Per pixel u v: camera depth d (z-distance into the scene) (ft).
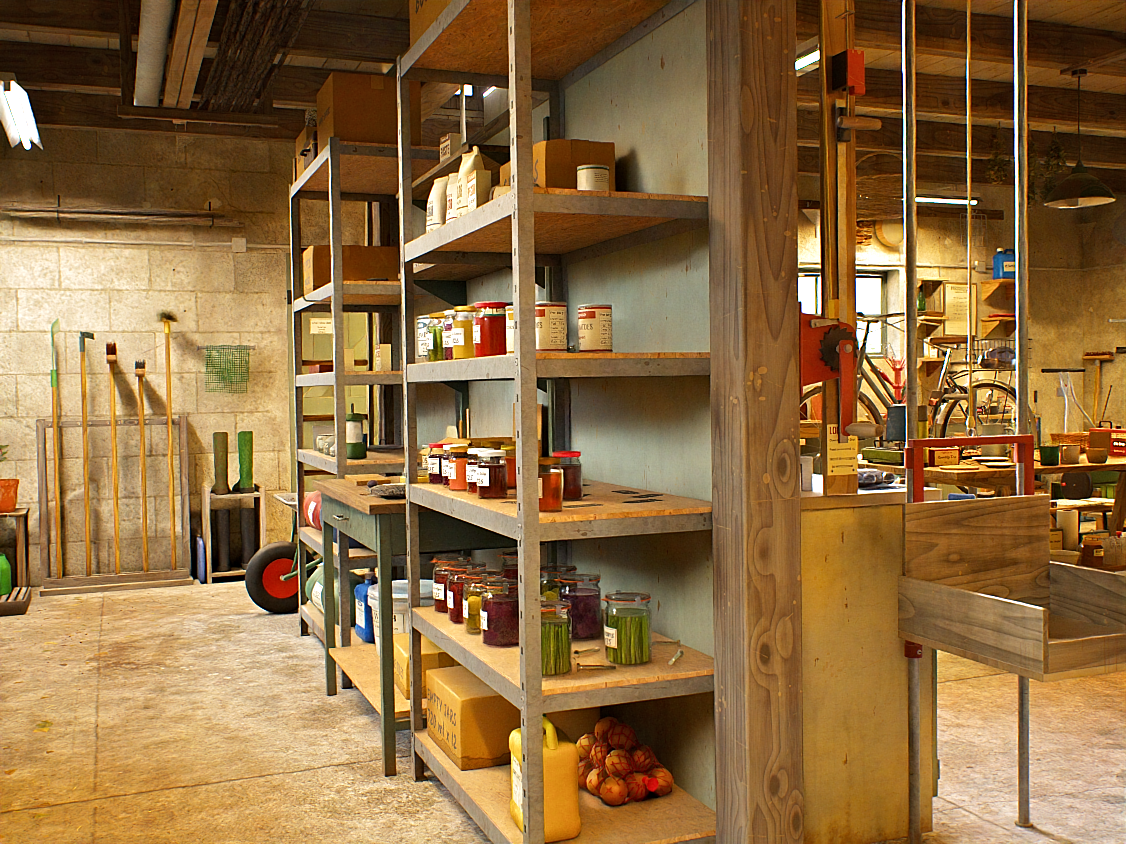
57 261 21.776
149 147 22.338
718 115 7.769
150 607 19.524
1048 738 11.615
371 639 14.413
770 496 7.668
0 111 17.018
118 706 13.384
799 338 7.742
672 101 8.959
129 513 22.364
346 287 13.891
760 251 7.593
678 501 8.555
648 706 9.673
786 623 7.739
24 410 21.627
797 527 7.753
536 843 7.699
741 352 7.577
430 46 9.934
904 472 15.723
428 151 14.230
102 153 22.025
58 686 14.347
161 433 22.549
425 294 14.260
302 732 12.246
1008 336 30.284
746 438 7.589
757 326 7.599
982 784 10.330
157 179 22.407
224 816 9.863
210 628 17.708
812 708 8.809
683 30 8.758
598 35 9.703
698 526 8.115
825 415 8.711
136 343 22.336
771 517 7.675
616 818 8.471
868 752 9.015
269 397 23.307
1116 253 30.282
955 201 27.093
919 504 8.761
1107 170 28.580
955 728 12.000
